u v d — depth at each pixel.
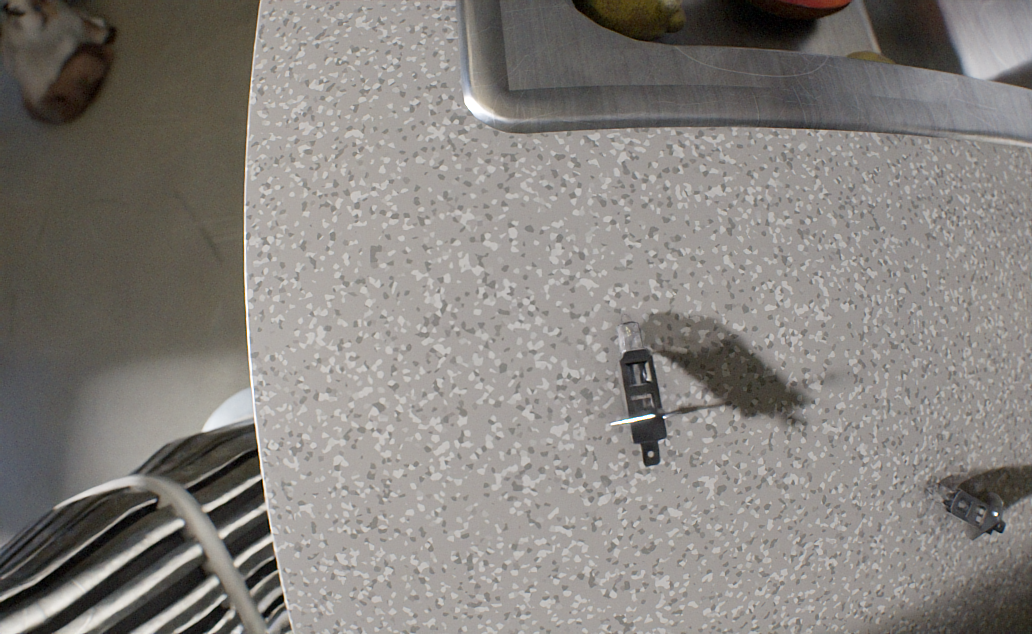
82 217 1.087
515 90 0.172
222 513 0.487
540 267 0.170
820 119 0.172
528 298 0.169
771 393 0.167
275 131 0.172
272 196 0.171
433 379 0.167
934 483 0.165
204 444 0.566
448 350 0.167
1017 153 0.177
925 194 0.174
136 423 1.050
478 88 0.170
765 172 0.173
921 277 0.171
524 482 0.164
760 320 0.169
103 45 1.126
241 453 0.576
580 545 0.163
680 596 0.162
